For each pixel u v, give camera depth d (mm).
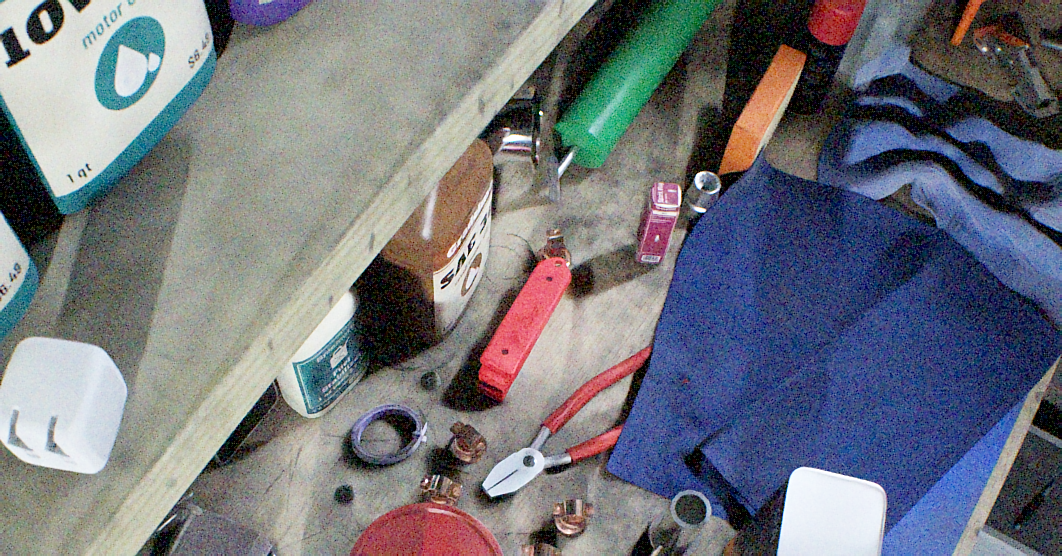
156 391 404
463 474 885
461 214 780
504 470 875
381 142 444
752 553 743
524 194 978
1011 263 961
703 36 1049
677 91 1023
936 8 1075
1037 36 1069
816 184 983
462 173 760
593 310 938
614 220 970
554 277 908
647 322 935
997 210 945
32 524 386
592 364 921
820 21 901
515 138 896
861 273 955
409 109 450
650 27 978
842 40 913
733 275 952
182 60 419
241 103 451
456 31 465
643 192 981
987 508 882
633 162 992
